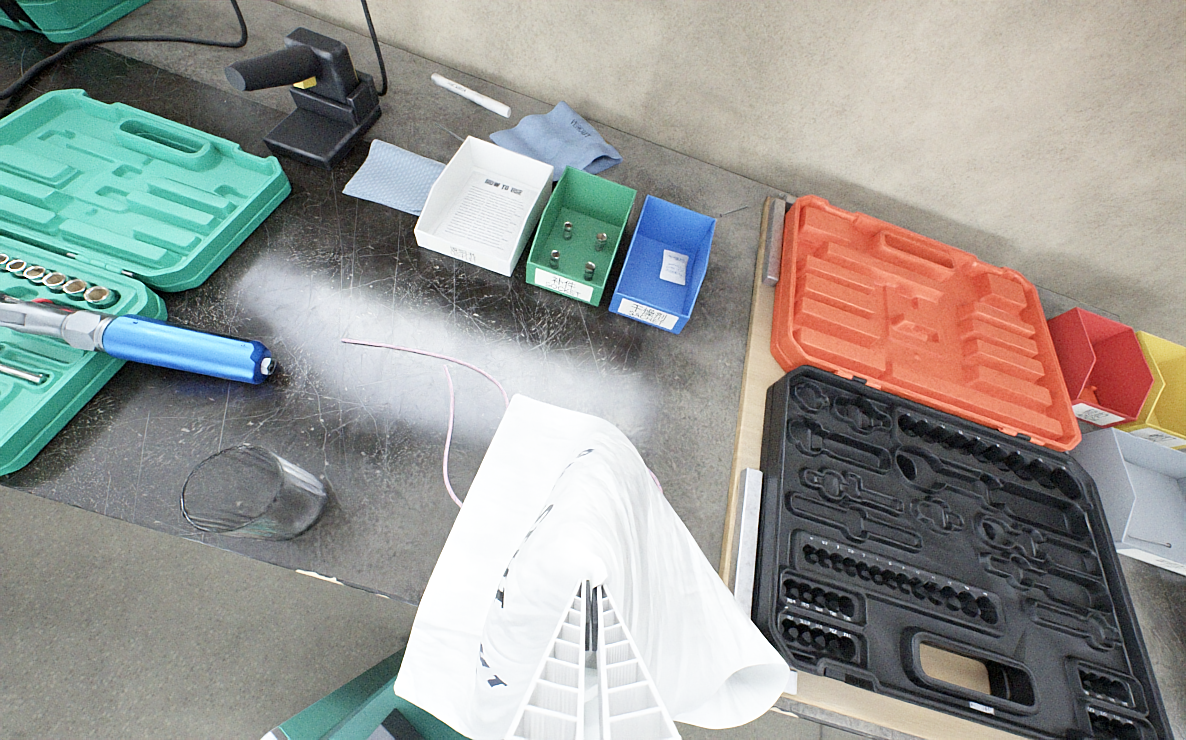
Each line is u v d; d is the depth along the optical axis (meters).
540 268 0.535
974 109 0.612
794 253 0.614
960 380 0.601
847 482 0.469
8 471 0.363
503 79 0.750
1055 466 0.545
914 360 0.600
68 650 0.893
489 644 0.274
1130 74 0.540
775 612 0.389
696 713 0.314
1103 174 0.640
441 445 0.452
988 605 0.446
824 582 0.417
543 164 0.603
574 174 0.581
